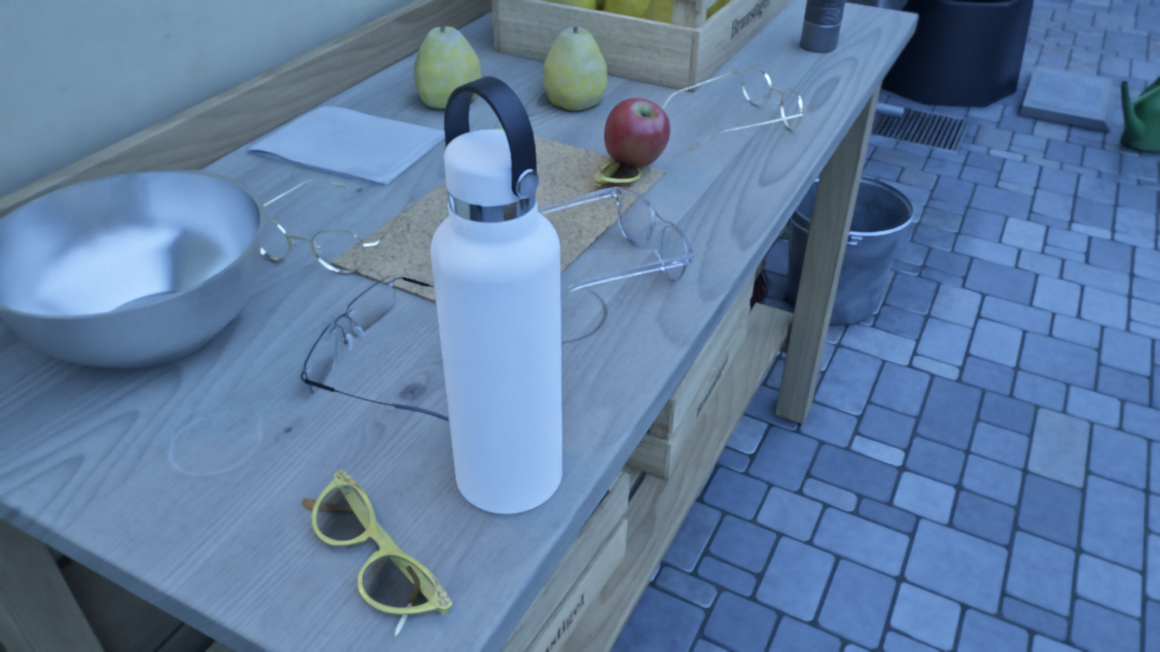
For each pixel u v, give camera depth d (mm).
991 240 2418
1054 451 1791
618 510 1212
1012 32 3012
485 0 1366
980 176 2702
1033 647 1443
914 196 2603
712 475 1737
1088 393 1928
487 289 485
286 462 633
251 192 749
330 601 542
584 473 626
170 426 661
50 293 739
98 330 627
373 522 575
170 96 959
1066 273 2292
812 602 1508
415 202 916
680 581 1539
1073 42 3608
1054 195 2612
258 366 715
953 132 2941
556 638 1157
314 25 1117
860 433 1830
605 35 1162
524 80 1176
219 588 549
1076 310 2167
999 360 2015
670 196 936
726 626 1470
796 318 1712
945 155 2811
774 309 1790
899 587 1534
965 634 1462
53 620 908
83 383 698
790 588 1530
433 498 607
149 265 792
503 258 481
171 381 700
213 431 657
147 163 913
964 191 2628
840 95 1144
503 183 462
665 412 1346
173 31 940
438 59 1057
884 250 1976
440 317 521
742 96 1140
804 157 1007
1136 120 2747
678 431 1402
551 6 1177
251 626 528
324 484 617
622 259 841
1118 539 1618
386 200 925
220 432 656
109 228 780
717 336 1469
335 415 671
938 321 2128
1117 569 1565
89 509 598
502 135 482
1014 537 1621
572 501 606
